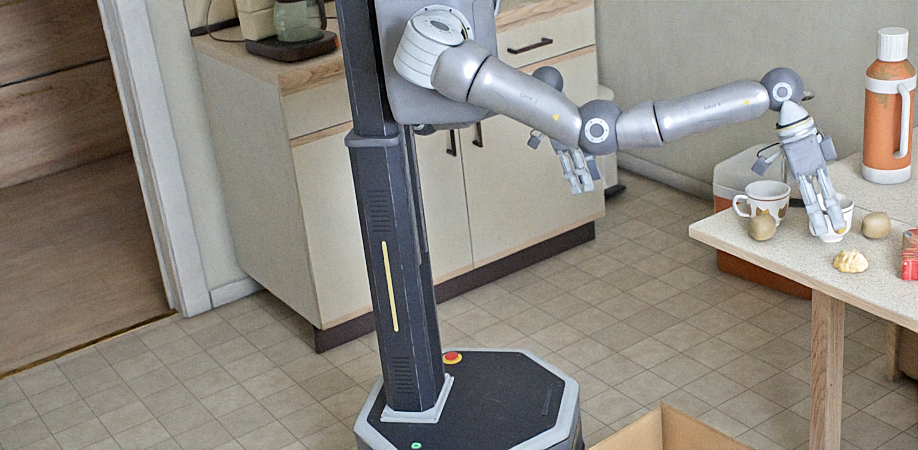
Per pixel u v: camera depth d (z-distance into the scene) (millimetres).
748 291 3519
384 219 2420
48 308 3917
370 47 2280
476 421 2589
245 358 3475
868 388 3001
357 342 3490
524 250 3788
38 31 4867
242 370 3414
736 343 3262
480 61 2037
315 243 3260
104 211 4646
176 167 3572
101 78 5072
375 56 2287
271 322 3661
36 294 4024
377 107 2331
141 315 3798
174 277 3702
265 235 3507
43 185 4986
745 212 2254
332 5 3660
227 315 3735
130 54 3390
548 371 2743
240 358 3478
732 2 3755
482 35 2230
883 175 2292
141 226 4468
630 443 2413
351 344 3483
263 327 3637
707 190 4119
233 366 3440
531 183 3643
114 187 4875
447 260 3543
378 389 2752
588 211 3816
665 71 4124
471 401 2663
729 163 3539
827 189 1954
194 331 3661
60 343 3684
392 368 2575
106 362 3543
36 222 4617
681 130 1992
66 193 4871
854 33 3395
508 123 3523
